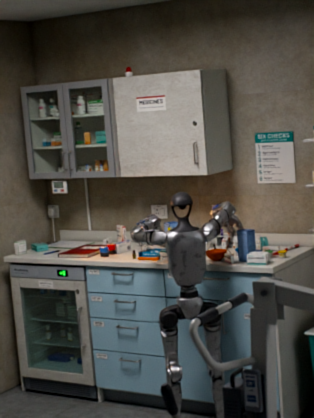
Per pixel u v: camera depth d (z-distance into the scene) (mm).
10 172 5664
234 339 4695
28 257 5370
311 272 4935
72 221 5900
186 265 4479
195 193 5357
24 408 5287
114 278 5057
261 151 5070
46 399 5418
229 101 5135
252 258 4574
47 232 5988
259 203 5137
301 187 4981
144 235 4549
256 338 2676
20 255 5467
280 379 4586
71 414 5119
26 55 5793
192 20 5180
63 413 5147
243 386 2673
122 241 5418
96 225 5798
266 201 5111
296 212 5022
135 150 5155
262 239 4907
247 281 4597
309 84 4858
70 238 5906
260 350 2675
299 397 4793
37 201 5896
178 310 4544
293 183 5003
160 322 4612
